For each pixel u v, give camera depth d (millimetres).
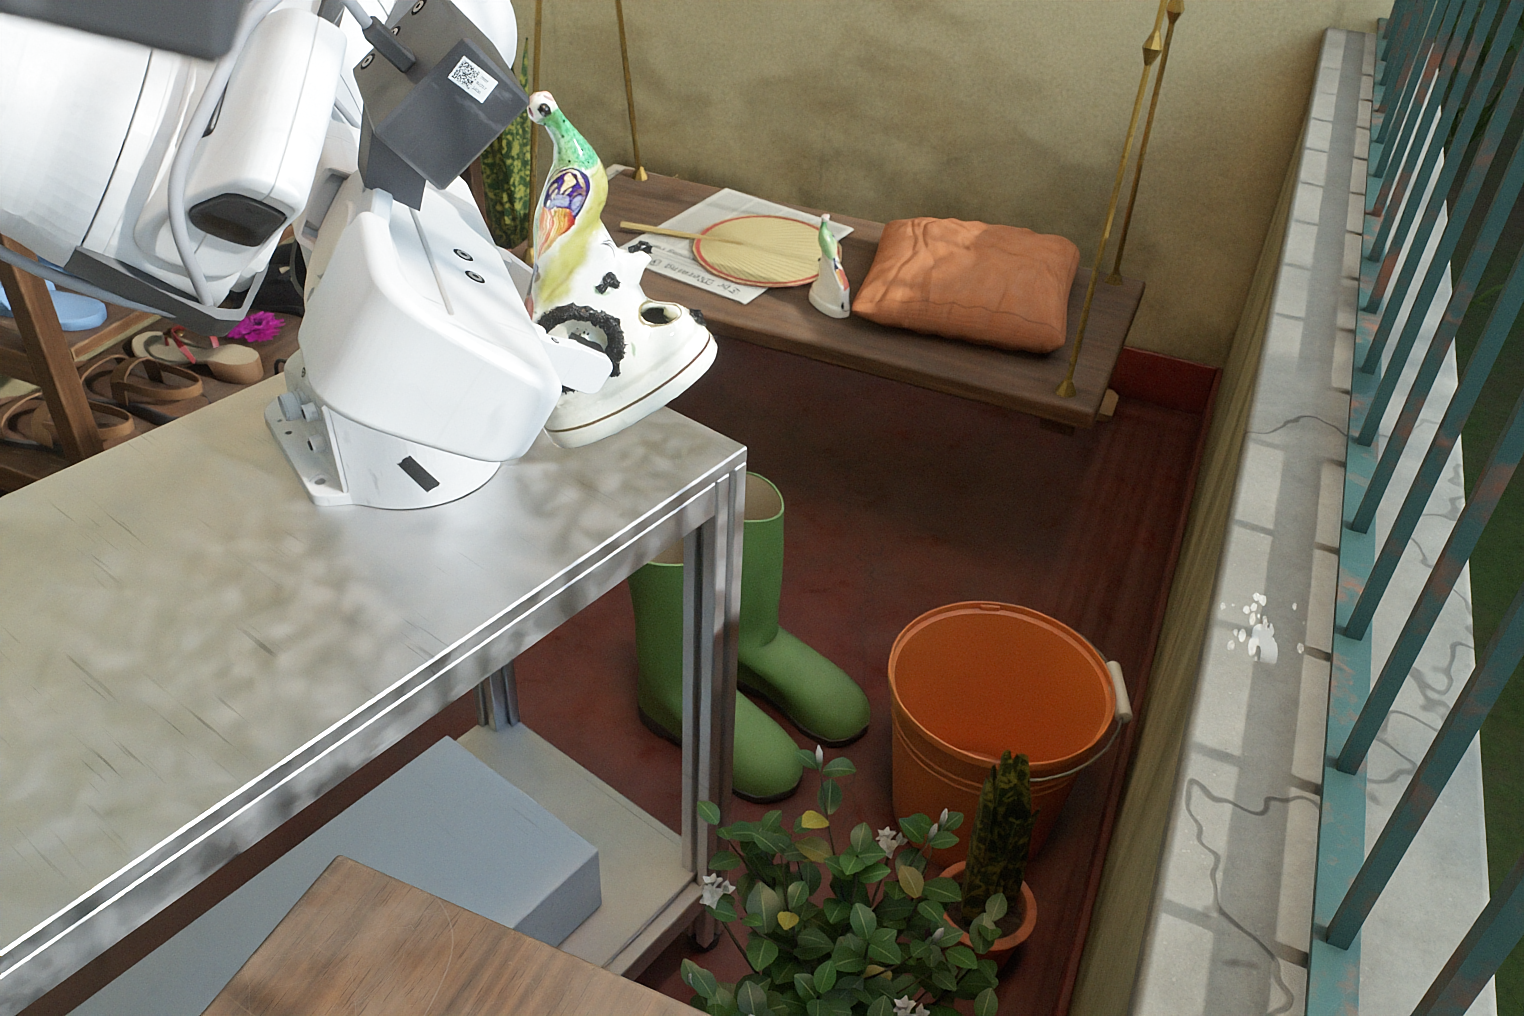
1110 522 2211
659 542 1009
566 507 976
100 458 999
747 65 2490
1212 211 2284
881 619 1979
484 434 419
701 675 1195
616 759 1723
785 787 1657
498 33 848
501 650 896
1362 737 692
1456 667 821
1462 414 693
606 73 2629
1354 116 1688
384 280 392
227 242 395
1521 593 480
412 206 454
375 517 955
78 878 688
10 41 361
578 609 954
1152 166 2282
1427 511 961
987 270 1787
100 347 1972
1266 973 632
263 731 778
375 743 826
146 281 404
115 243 394
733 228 2074
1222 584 880
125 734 771
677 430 1069
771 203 2178
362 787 1664
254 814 762
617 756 1728
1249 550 911
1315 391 1098
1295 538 926
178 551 912
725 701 1234
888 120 2436
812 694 1737
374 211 440
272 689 807
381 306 391
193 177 375
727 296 1894
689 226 2088
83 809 725
